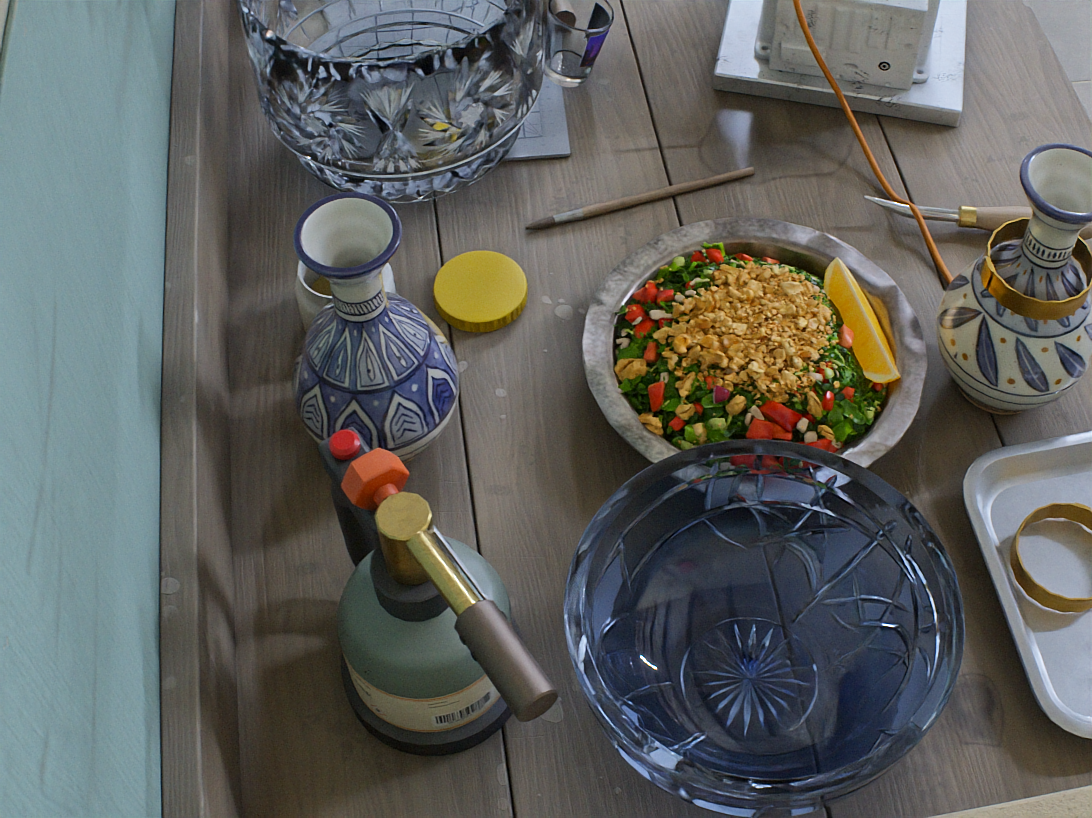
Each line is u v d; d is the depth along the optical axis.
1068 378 0.834
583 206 0.997
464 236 0.984
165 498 0.752
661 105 1.053
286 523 0.858
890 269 0.960
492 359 0.924
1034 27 1.100
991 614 0.813
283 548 0.848
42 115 0.599
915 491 0.861
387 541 0.662
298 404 0.832
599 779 0.763
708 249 0.907
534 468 0.877
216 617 0.763
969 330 0.837
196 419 0.782
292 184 1.016
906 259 0.965
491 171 1.018
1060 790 0.750
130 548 0.672
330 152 0.932
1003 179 1.006
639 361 0.868
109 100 0.738
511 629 0.619
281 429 0.897
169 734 0.676
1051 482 0.858
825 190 1.002
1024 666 0.773
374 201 0.759
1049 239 0.781
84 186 0.664
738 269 0.881
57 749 0.509
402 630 0.711
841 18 0.994
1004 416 0.890
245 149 1.037
